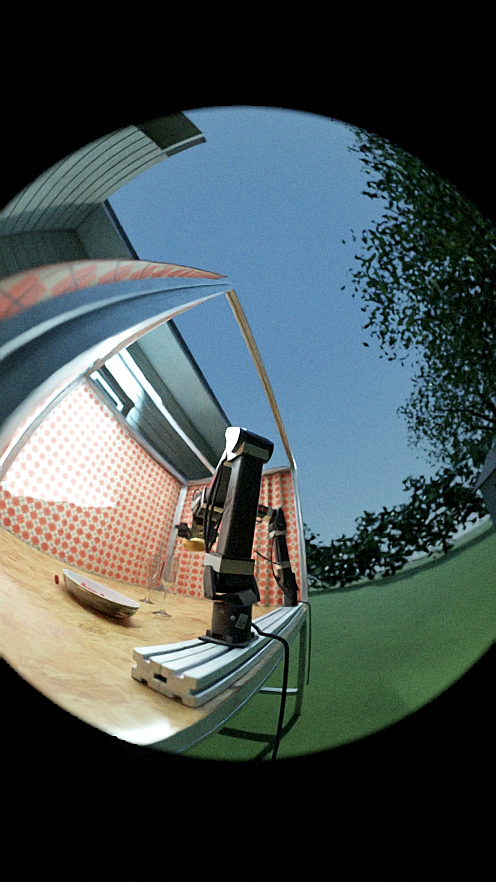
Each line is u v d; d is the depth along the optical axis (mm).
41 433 641
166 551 1278
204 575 254
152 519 1292
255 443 380
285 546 730
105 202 512
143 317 114
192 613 481
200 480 1713
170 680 59
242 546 276
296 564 978
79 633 91
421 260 1269
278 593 875
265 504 1368
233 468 374
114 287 84
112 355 839
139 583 945
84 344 67
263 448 385
